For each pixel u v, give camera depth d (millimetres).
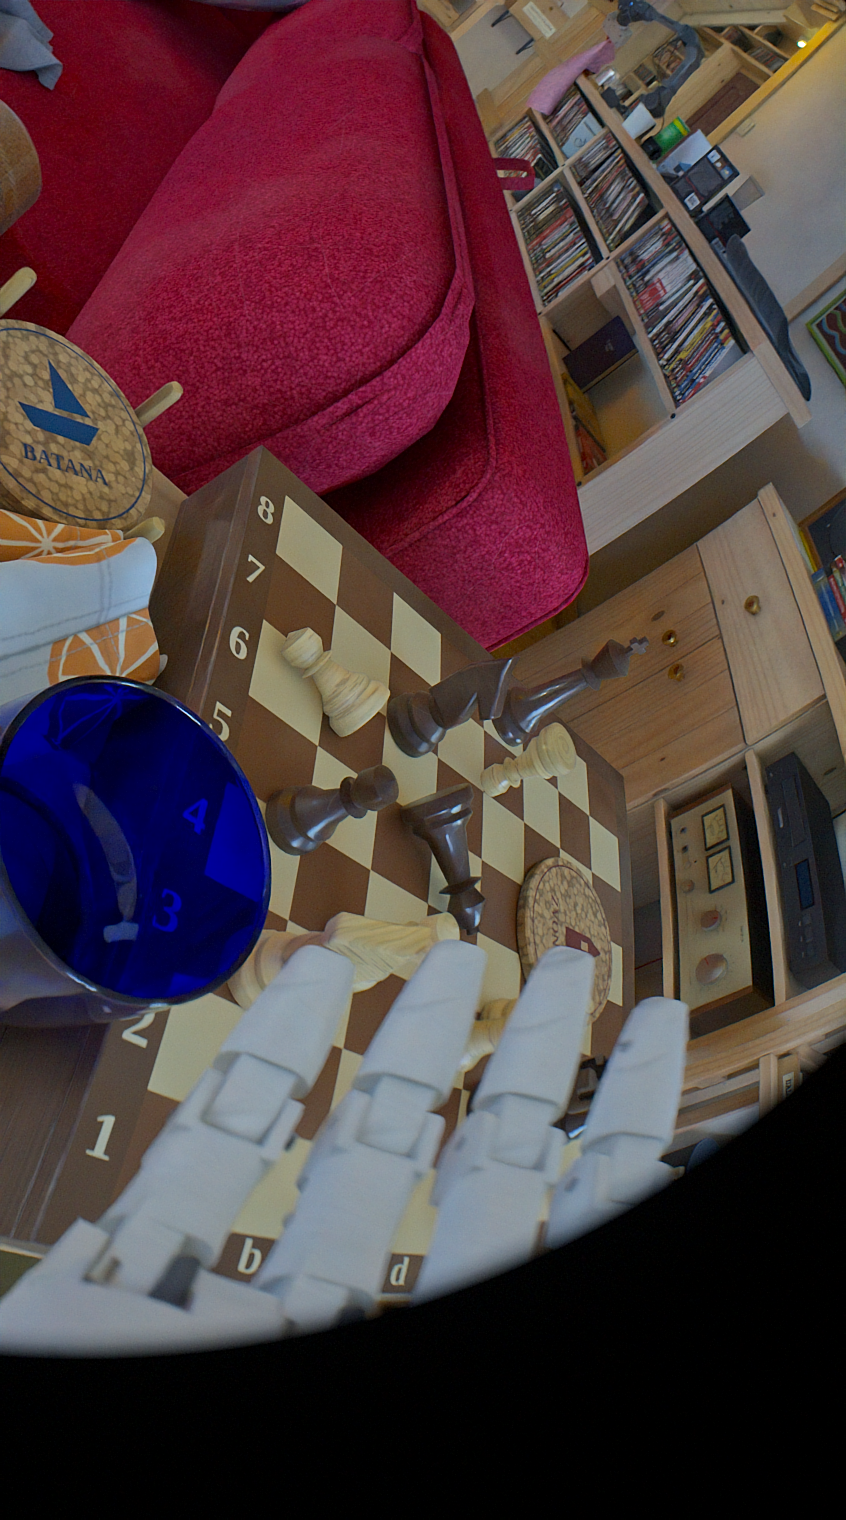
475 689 336
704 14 6187
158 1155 76
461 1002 102
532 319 866
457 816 300
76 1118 167
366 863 290
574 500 630
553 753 335
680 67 2824
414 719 345
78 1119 167
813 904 852
